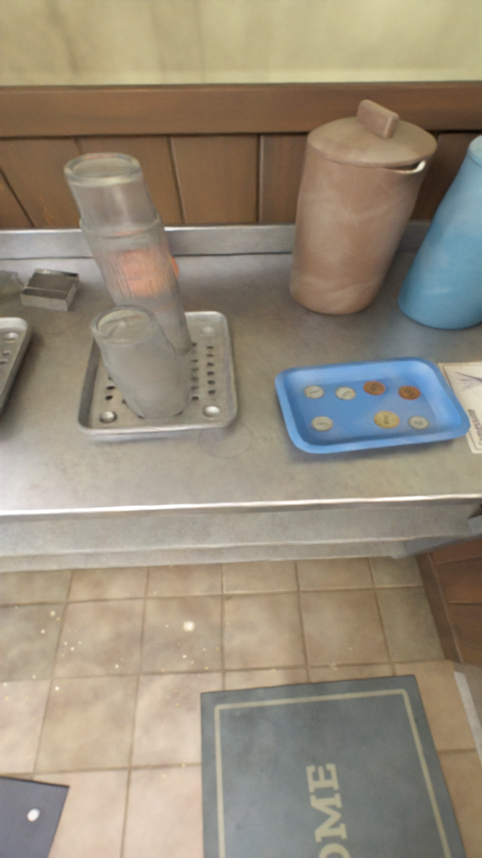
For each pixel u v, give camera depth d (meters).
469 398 0.429
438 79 0.410
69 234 0.547
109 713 0.876
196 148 0.462
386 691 0.896
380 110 0.331
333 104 0.413
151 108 0.410
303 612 0.996
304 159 0.455
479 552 0.792
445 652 0.931
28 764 0.826
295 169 0.490
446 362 0.462
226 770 0.817
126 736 0.853
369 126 0.347
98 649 0.948
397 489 0.367
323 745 0.841
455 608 0.898
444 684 0.908
